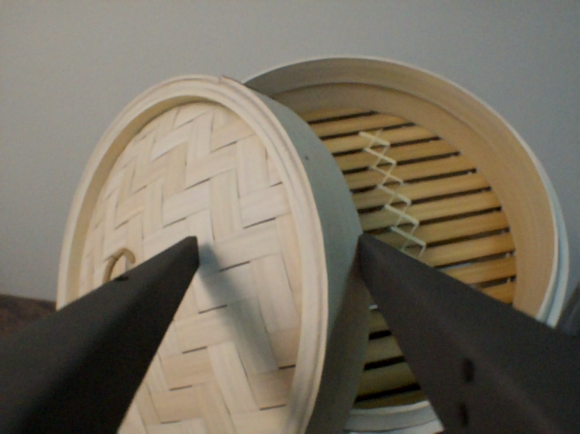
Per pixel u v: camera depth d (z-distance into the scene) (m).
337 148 0.257
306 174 0.138
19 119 0.525
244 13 0.418
